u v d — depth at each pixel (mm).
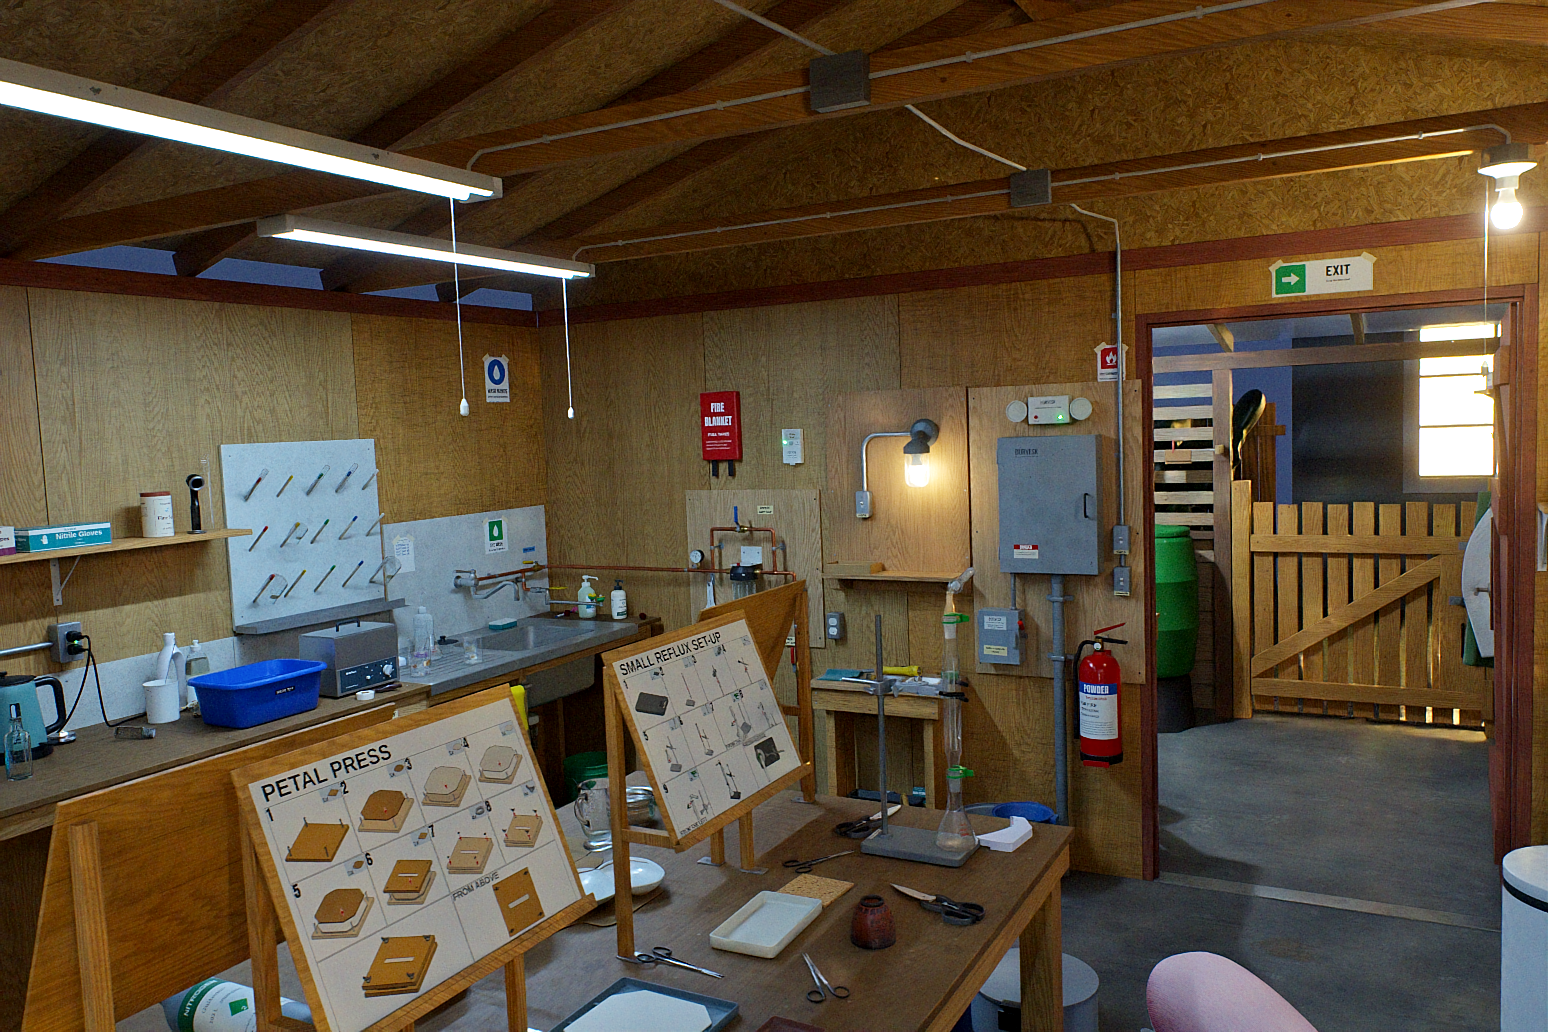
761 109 2207
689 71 3623
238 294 4032
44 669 3463
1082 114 4248
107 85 1795
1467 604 5134
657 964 1871
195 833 1338
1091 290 4204
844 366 4695
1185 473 6580
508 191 4015
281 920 1245
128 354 3686
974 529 4485
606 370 5255
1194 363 6419
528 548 5350
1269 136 3961
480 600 5075
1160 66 4106
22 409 3405
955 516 4516
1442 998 3378
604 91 3686
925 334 4519
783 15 3454
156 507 3621
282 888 1257
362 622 4061
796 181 4818
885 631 4716
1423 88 3736
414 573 4737
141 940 1331
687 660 2018
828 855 2310
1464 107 3688
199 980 1438
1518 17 3103
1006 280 4348
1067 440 4182
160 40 2761
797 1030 1641
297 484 4231
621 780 1873
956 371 4473
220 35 2811
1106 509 4238
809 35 3716
